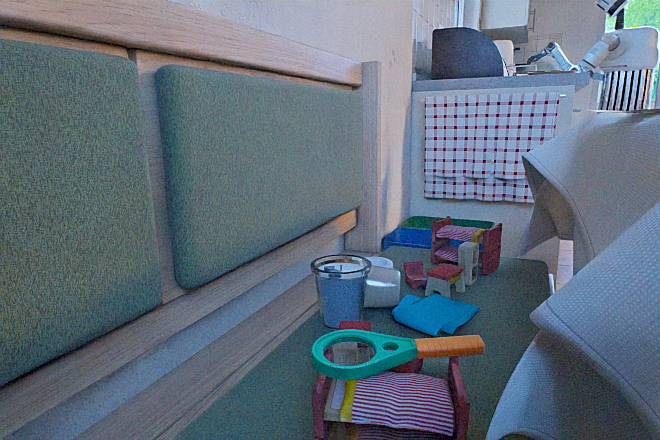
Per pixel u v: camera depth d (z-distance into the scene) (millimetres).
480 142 1555
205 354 648
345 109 921
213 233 560
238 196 603
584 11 3894
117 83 416
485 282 819
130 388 554
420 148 1726
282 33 820
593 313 190
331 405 361
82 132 388
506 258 958
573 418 279
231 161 583
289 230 740
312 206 813
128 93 428
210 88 536
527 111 1495
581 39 3945
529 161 866
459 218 1719
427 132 1642
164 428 493
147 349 517
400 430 381
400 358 377
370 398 354
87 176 395
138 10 453
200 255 541
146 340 514
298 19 870
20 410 388
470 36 1596
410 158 1756
